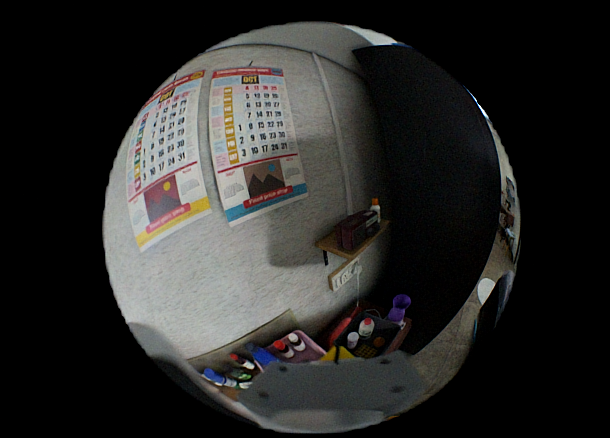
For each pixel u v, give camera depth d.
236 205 0.308
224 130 0.240
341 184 0.558
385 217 0.908
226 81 0.175
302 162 0.425
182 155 0.197
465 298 0.322
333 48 0.233
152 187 0.160
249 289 0.388
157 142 0.132
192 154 0.214
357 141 0.582
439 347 0.550
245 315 0.388
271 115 0.301
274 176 0.355
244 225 0.352
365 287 0.931
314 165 0.457
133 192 0.116
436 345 0.594
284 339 0.467
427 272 0.495
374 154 0.697
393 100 0.318
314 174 0.464
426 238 0.465
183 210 0.229
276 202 0.374
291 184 0.392
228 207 0.296
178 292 0.239
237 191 0.303
